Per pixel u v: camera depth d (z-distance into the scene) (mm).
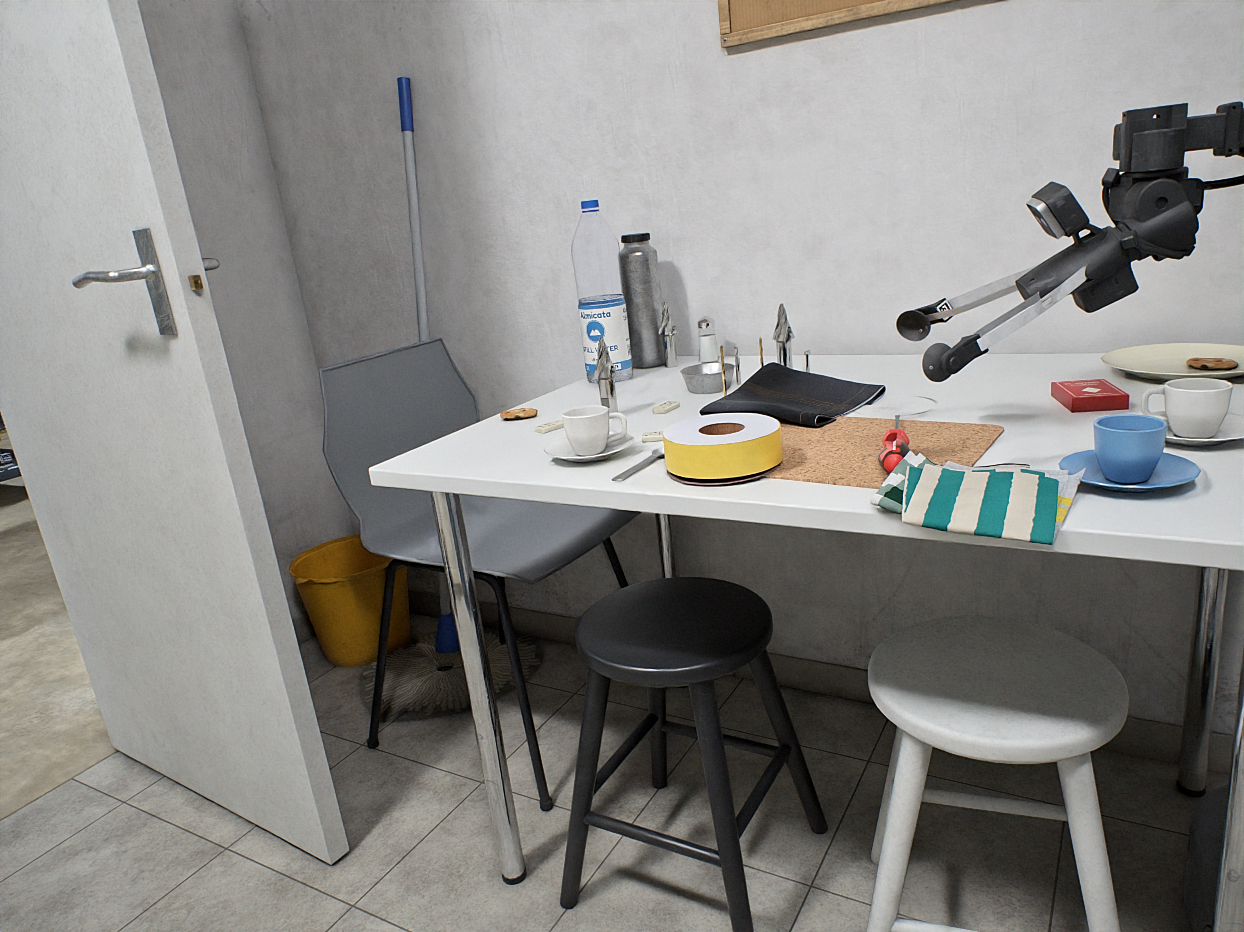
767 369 1335
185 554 1432
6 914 1465
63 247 1345
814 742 1673
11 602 2837
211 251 2037
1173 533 717
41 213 1351
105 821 1678
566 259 1819
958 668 1067
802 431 1119
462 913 1358
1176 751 1498
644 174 1670
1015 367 1340
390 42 1872
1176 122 846
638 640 1221
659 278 1641
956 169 1396
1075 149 1306
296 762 1437
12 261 1459
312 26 1965
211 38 2007
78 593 1750
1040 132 1322
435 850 1500
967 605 1614
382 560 2332
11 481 4459
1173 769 1493
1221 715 1451
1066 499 797
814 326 1595
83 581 1715
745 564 1831
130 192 1191
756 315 1645
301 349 2272
